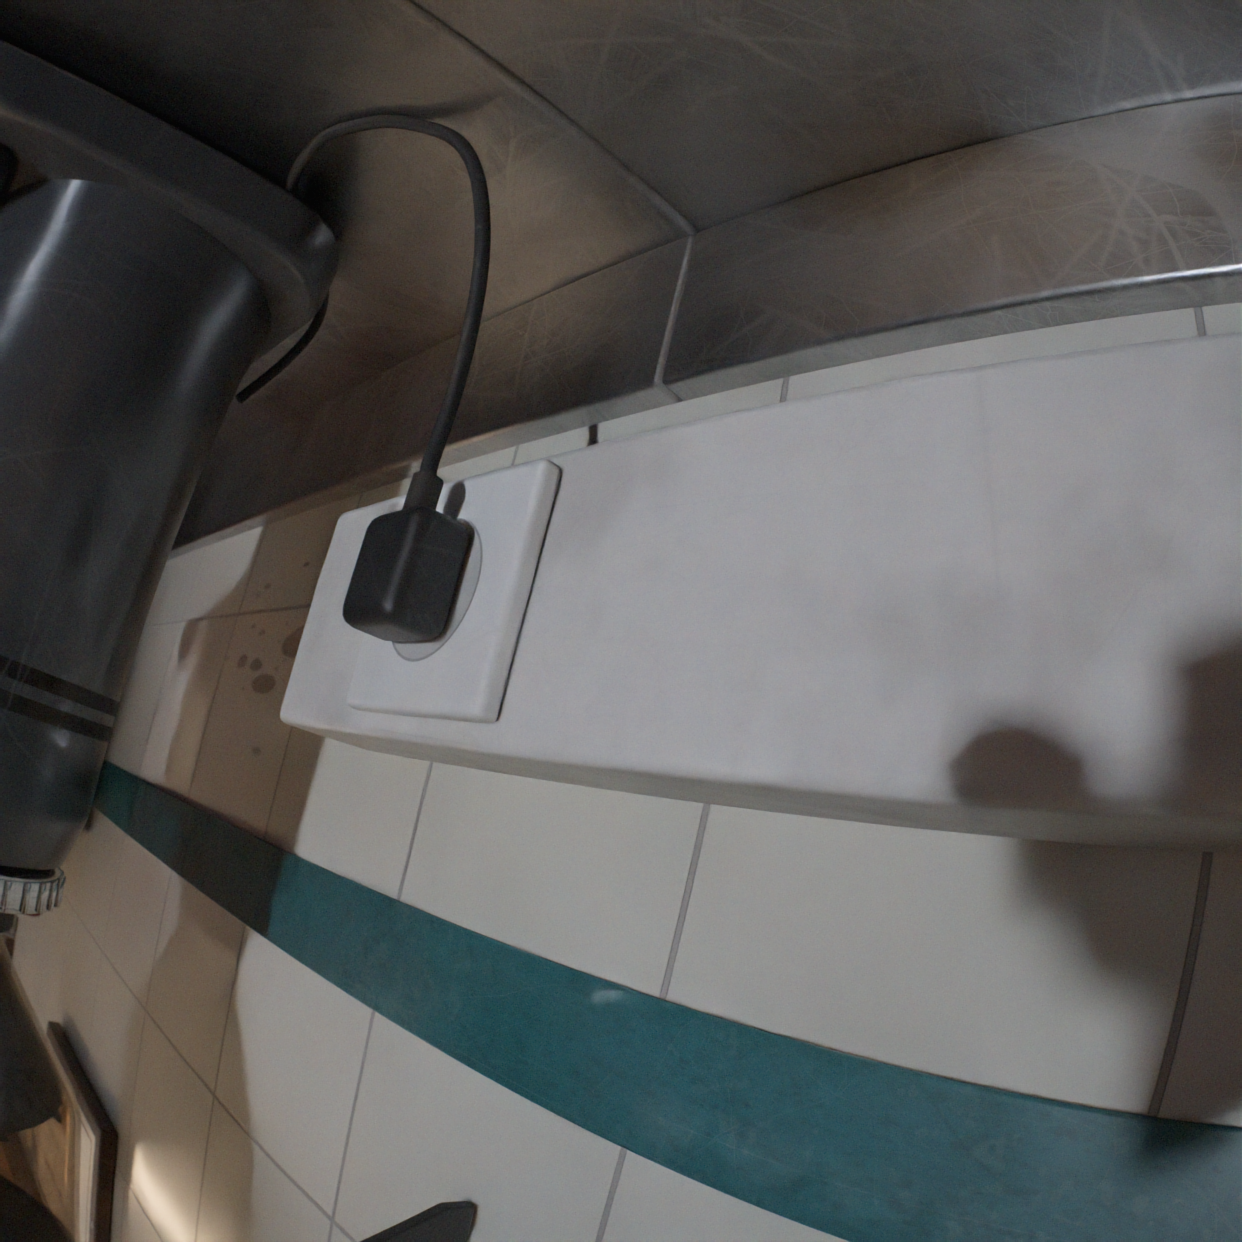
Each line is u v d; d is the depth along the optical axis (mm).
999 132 242
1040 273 220
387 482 492
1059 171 222
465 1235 267
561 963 287
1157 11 164
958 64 220
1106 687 142
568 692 245
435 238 386
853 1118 195
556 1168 257
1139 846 165
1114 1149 146
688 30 239
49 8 232
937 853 210
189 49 267
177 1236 428
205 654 639
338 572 376
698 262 336
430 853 356
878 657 180
